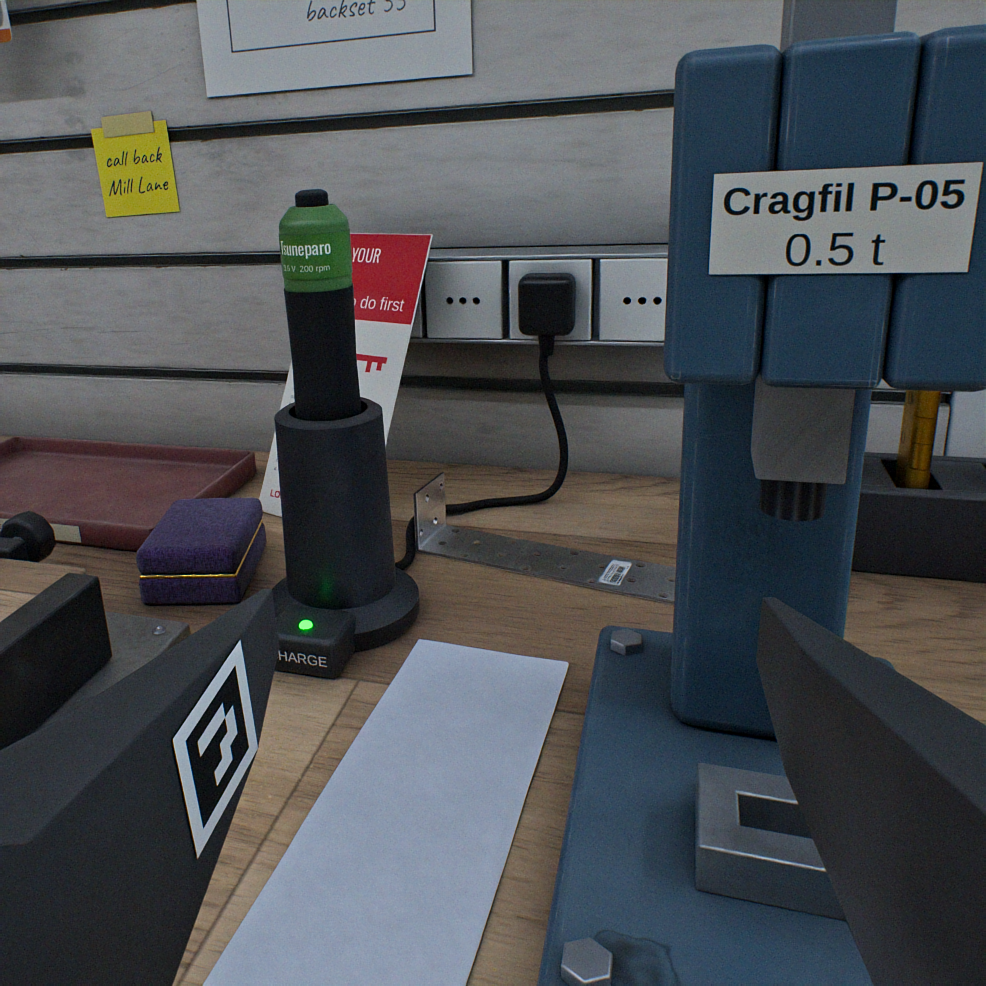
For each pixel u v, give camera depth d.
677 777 0.307
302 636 0.426
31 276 0.787
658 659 0.375
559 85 0.594
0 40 0.679
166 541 0.506
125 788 0.086
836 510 0.286
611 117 0.589
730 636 0.311
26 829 0.074
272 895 0.305
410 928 0.288
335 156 0.661
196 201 0.711
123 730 0.089
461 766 0.361
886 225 0.183
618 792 0.302
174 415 0.782
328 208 0.411
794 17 0.194
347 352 0.430
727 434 0.290
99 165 0.729
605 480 0.646
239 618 0.116
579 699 0.400
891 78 0.175
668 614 0.465
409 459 0.717
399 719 0.393
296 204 0.416
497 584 0.507
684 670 0.322
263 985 0.272
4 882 0.070
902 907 0.083
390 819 0.335
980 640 0.425
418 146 0.638
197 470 0.707
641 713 0.341
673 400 0.633
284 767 0.368
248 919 0.296
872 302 0.188
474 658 0.436
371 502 0.443
